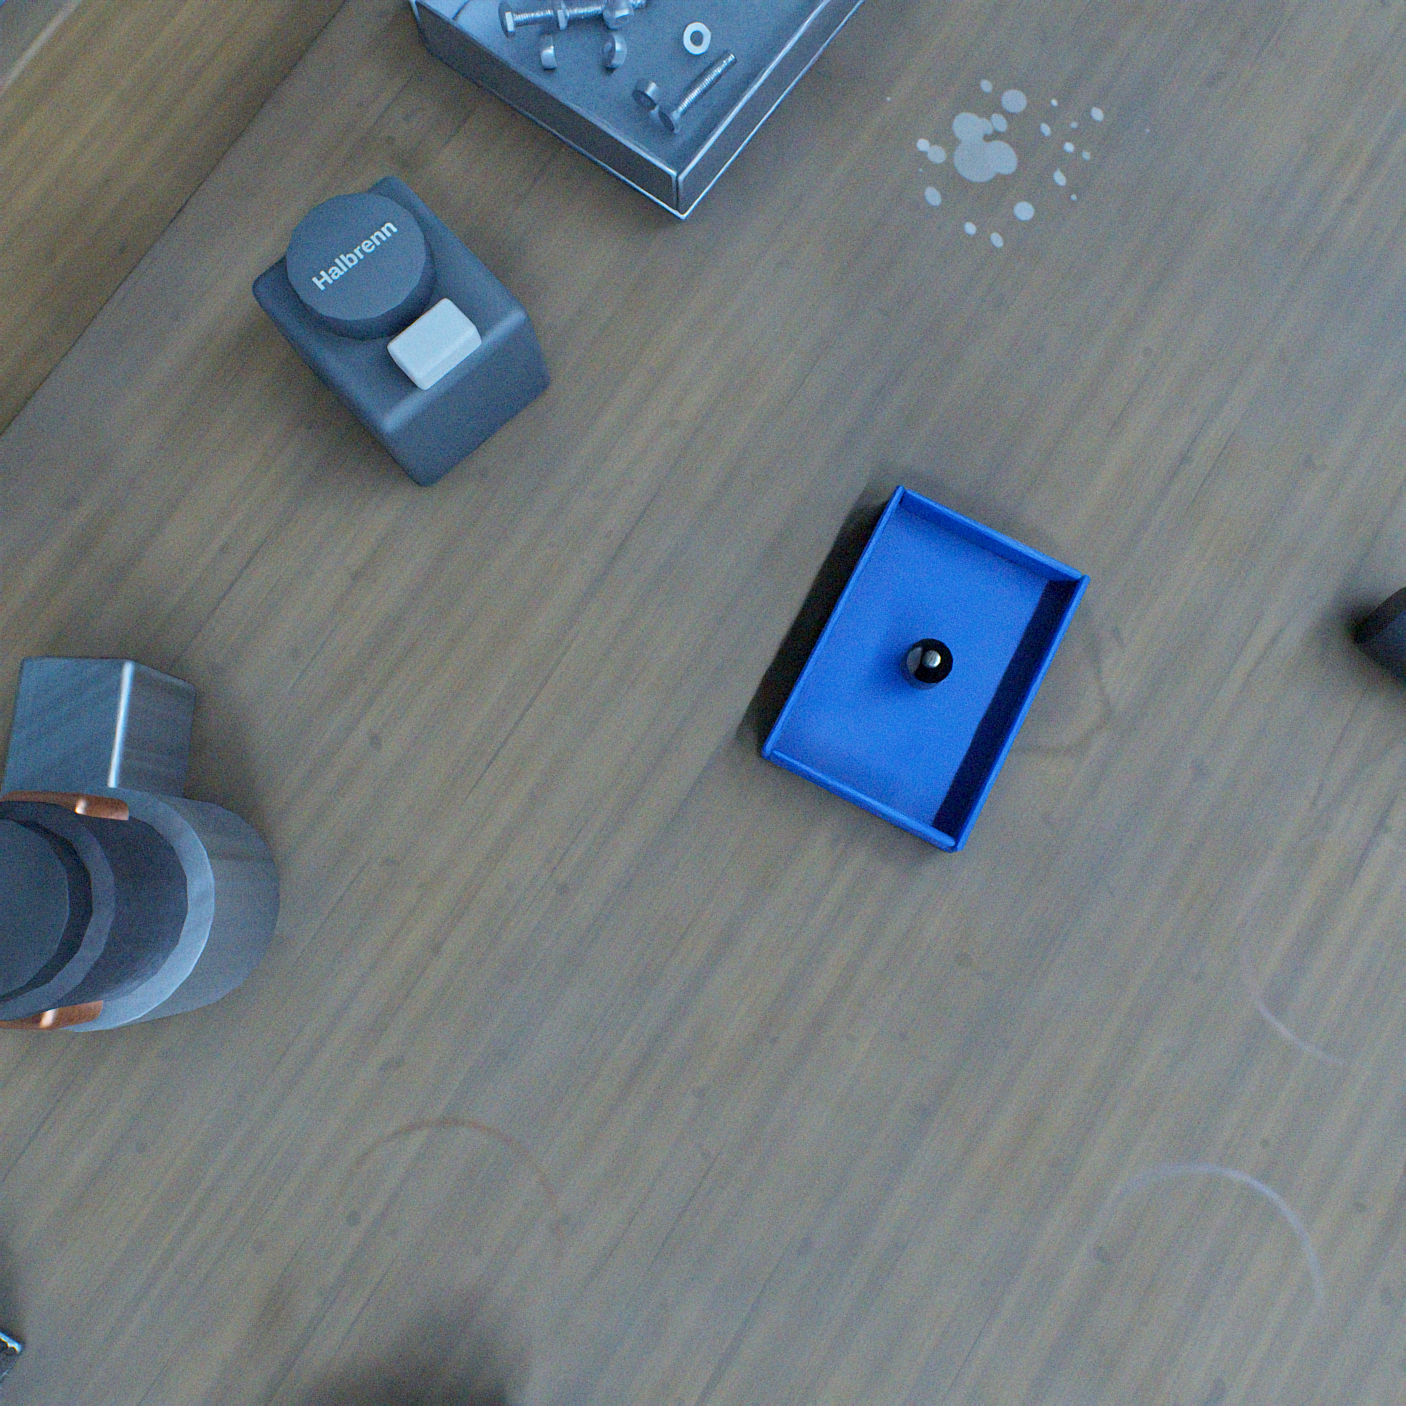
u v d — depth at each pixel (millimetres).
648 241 385
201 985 311
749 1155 332
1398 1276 325
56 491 369
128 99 344
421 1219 329
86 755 310
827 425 373
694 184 373
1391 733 354
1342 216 387
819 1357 322
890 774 348
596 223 386
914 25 400
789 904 345
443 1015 339
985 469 370
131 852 279
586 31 395
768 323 380
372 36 400
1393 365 377
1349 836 348
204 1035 338
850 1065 336
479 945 343
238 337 379
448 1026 338
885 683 353
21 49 308
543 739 354
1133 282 382
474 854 348
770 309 381
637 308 381
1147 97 395
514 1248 327
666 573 364
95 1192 330
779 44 394
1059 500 368
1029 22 401
